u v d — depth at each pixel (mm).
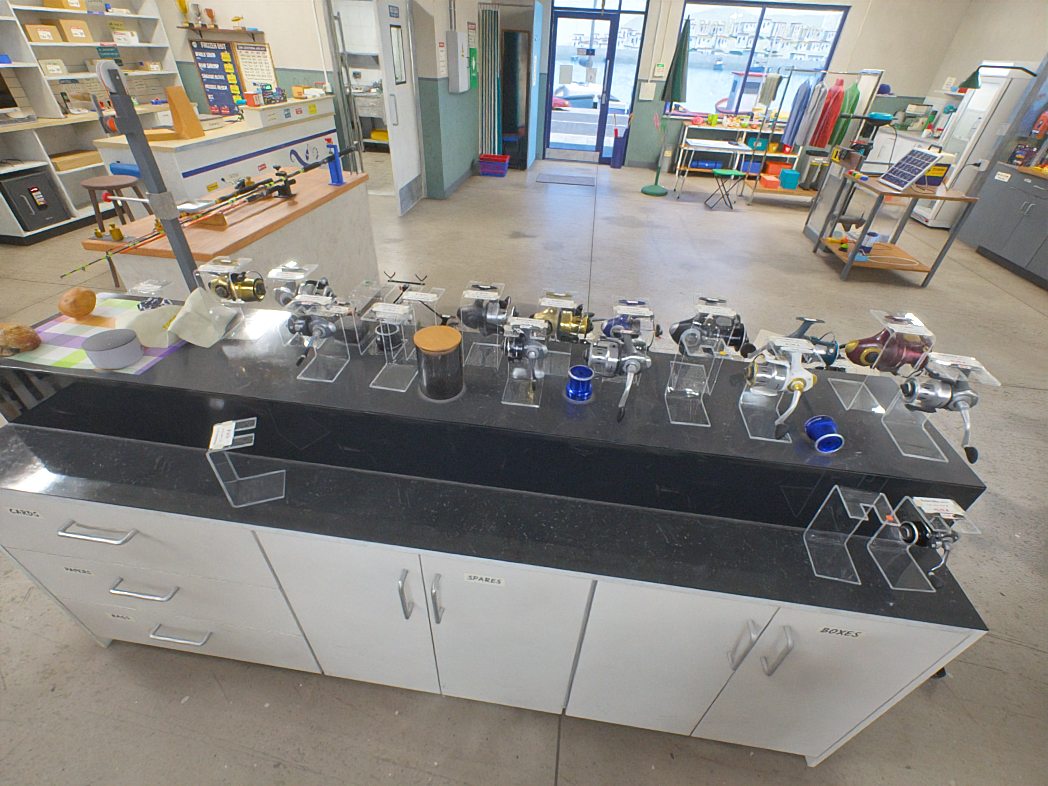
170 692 1443
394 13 4628
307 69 5405
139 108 5096
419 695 1469
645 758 1367
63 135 4643
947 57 6903
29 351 1136
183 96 3712
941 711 1505
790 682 1099
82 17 4689
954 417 2788
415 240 4784
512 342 1015
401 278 4011
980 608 1802
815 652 1010
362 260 3317
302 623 1248
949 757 1405
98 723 1370
